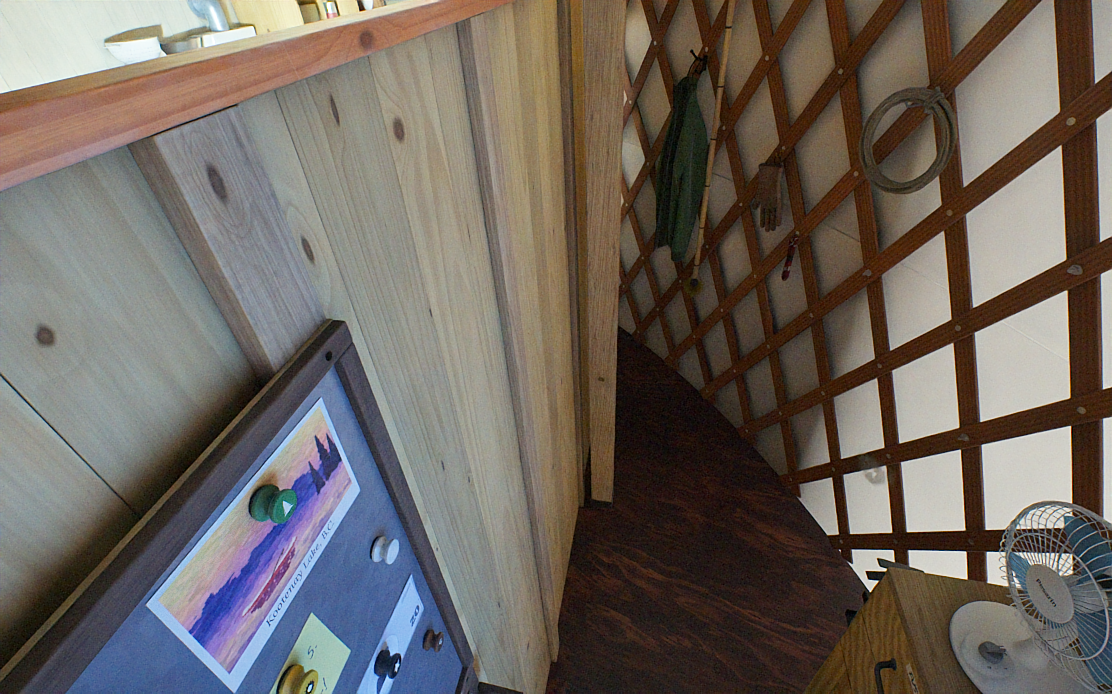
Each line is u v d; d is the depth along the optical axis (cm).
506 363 92.0
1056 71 102.9
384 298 48.5
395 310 50.7
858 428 177.1
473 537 80.8
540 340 119.2
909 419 155.1
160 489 27.2
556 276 132.6
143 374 25.8
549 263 122.6
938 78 121.7
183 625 26.1
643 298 295.1
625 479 233.4
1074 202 101.8
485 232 75.4
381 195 46.6
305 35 32.7
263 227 30.4
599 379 176.4
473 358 74.4
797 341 196.6
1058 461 115.5
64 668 19.9
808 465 208.8
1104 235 100.3
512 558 108.1
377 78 44.5
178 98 24.5
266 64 29.7
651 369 292.2
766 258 195.6
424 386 58.7
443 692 64.9
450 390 66.6
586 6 109.9
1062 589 73.4
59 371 22.1
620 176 135.8
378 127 45.2
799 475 210.0
